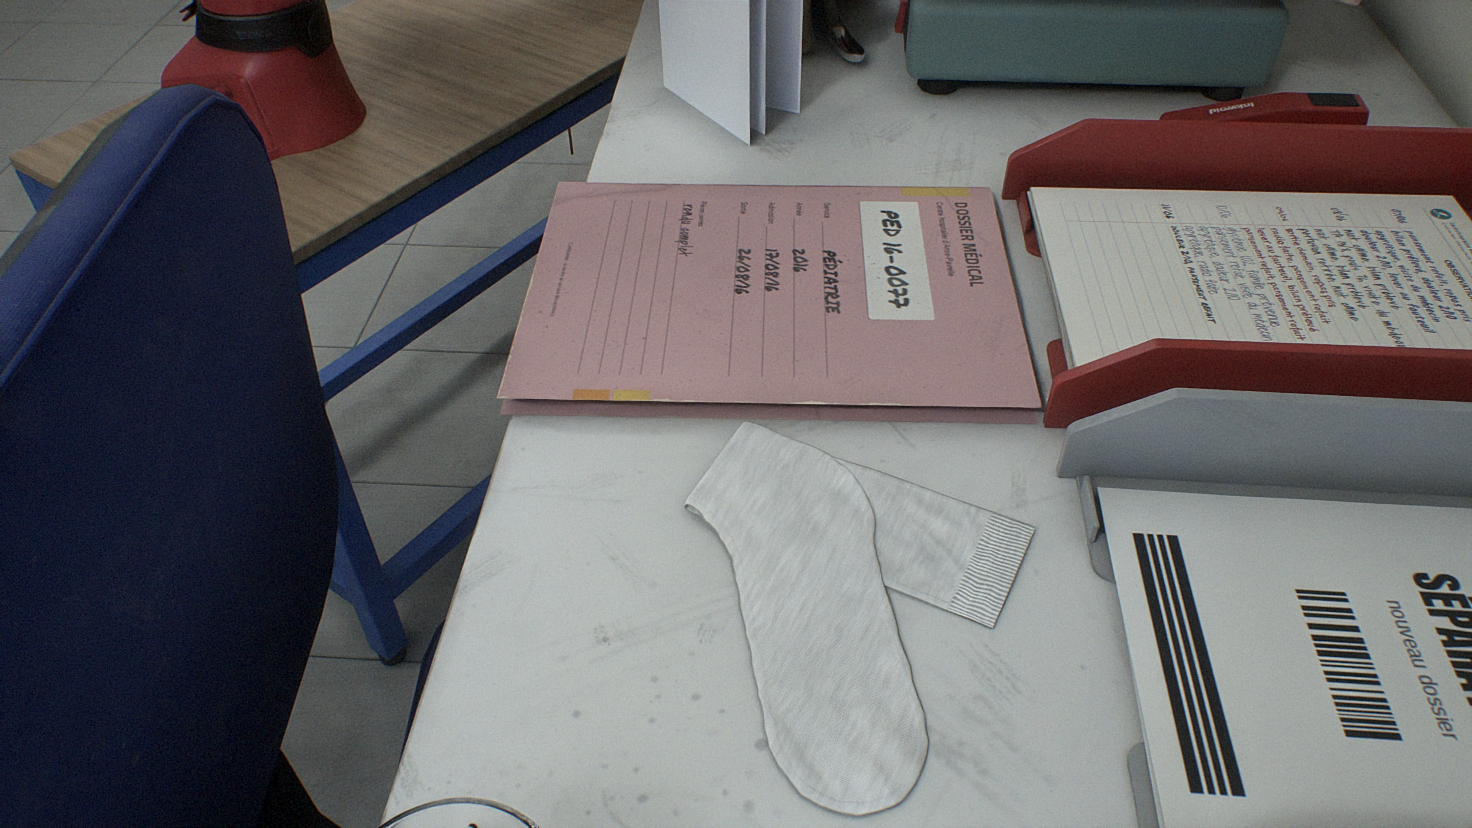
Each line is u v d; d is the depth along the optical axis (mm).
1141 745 504
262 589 615
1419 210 781
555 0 1433
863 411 670
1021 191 833
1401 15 1032
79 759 432
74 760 428
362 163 1143
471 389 1800
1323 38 1033
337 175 1126
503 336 1898
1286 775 489
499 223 2148
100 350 443
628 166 879
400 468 1672
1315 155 796
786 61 911
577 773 500
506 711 523
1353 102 821
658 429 661
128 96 2537
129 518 458
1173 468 617
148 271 481
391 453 1695
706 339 701
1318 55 1008
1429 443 589
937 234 783
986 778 497
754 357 688
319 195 1099
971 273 749
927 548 590
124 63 2658
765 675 533
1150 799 485
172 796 515
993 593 568
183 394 505
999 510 612
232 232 558
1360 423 584
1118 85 970
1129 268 734
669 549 594
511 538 601
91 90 2560
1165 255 744
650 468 638
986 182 857
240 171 574
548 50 1328
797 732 511
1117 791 491
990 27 908
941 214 801
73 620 420
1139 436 603
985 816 484
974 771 499
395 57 1318
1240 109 834
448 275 2027
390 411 1763
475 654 547
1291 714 511
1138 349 618
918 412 668
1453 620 548
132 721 469
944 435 655
